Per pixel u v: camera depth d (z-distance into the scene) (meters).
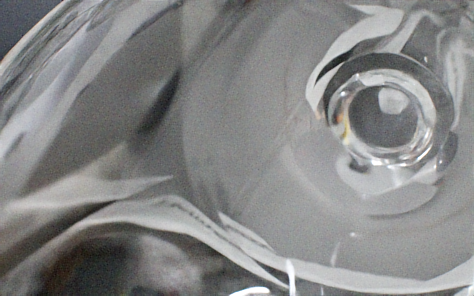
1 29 0.422
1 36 0.419
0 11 0.430
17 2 0.443
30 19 0.438
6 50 0.417
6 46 0.418
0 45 0.416
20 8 0.440
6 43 0.419
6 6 0.436
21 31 0.429
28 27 0.434
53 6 0.455
